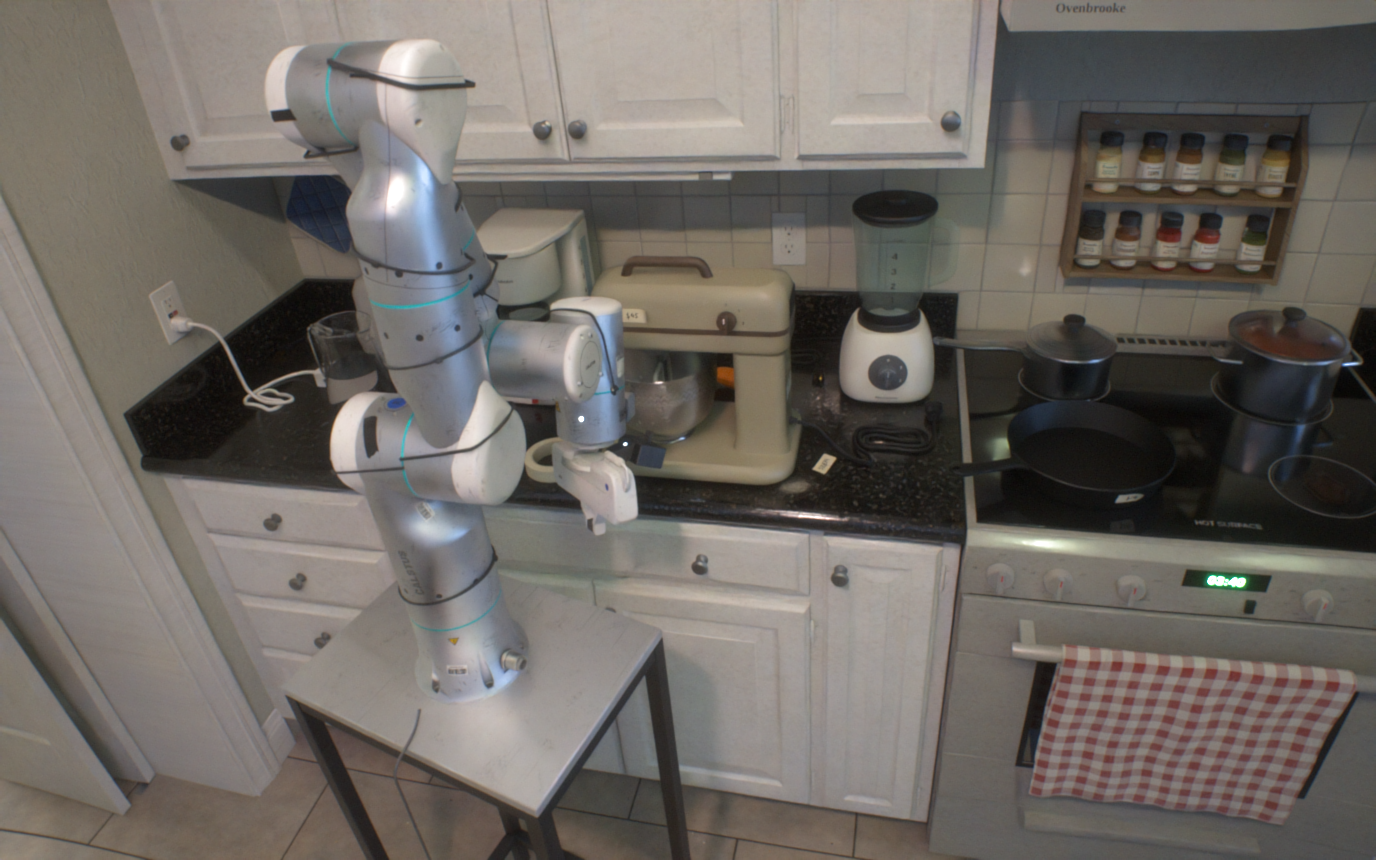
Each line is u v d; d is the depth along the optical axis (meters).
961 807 1.693
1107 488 1.390
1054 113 1.586
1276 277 1.582
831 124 1.379
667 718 1.338
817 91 1.357
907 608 1.482
